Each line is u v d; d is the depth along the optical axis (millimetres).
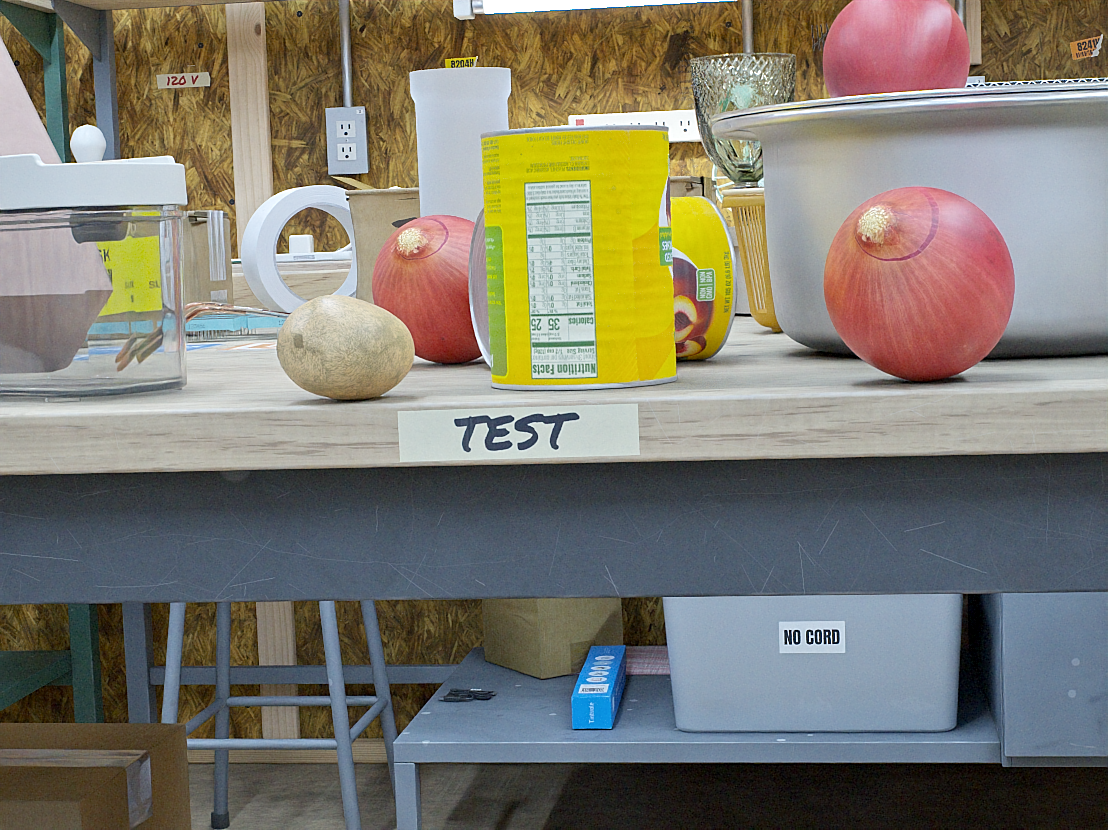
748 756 2698
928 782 3244
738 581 771
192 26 3436
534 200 758
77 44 3468
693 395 719
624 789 3269
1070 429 699
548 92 3361
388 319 743
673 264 866
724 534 770
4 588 813
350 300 742
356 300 745
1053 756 2604
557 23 3348
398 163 3408
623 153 757
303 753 3500
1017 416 701
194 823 3167
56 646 3577
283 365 743
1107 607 2575
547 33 3352
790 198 885
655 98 3337
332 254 2658
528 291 763
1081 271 817
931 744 2662
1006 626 2596
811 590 767
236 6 3403
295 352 736
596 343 759
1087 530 750
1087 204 814
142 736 1547
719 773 3345
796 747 2688
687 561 773
